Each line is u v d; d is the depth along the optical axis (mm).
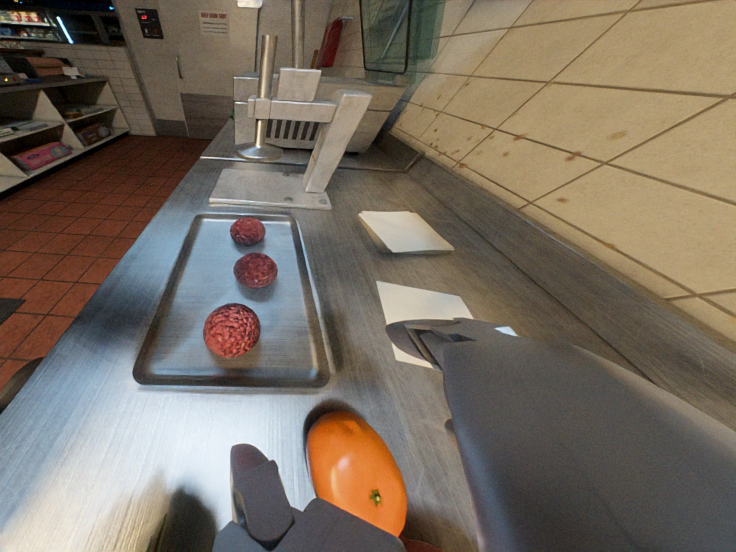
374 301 282
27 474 155
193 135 3062
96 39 3669
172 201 450
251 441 173
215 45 2159
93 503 146
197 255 328
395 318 264
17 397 188
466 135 481
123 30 2170
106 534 137
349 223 418
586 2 317
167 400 191
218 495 151
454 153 505
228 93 2543
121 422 179
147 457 164
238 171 555
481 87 460
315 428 164
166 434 174
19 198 1690
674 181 233
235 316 207
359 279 310
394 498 132
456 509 151
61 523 139
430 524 146
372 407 194
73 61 2366
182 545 135
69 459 161
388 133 754
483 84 456
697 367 201
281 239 366
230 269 309
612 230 269
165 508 146
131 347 224
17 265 1176
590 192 291
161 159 2451
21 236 1356
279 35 2123
